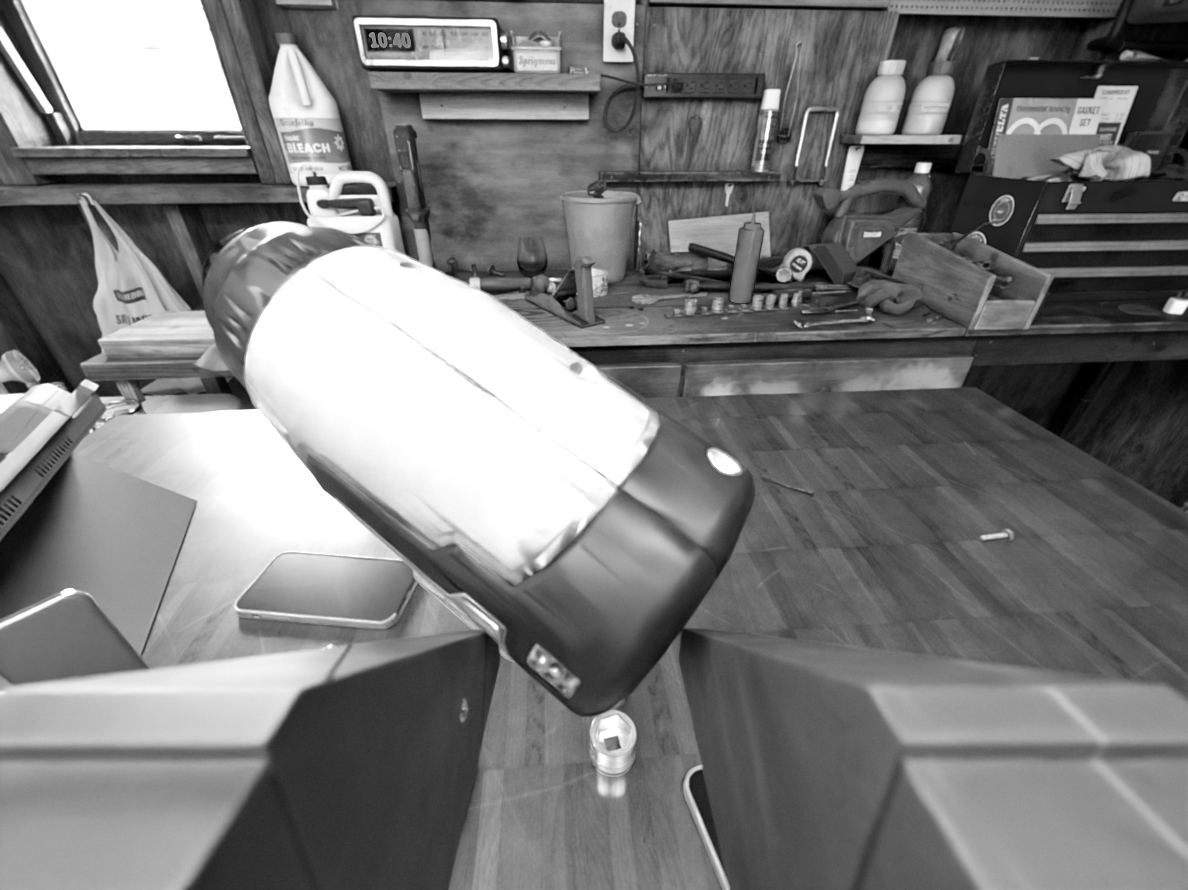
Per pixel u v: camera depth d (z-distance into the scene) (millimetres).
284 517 541
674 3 1133
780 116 1275
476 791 316
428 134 1237
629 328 1002
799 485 591
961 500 568
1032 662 393
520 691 372
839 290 1234
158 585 451
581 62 1183
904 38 1286
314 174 1164
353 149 1322
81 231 1376
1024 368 1862
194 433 692
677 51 1186
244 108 1187
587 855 288
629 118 1181
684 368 1024
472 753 99
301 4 1140
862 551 498
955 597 449
